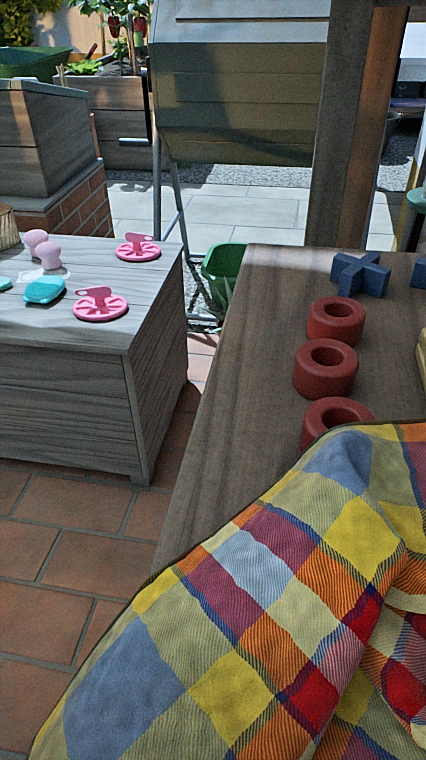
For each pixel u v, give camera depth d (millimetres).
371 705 193
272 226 2388
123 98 2835
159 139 1510
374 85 1012
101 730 177
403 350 375
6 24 3857
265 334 395
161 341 1132
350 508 201
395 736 185
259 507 242
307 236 893
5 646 918
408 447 260
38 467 1249
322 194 839
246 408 329
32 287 1002
